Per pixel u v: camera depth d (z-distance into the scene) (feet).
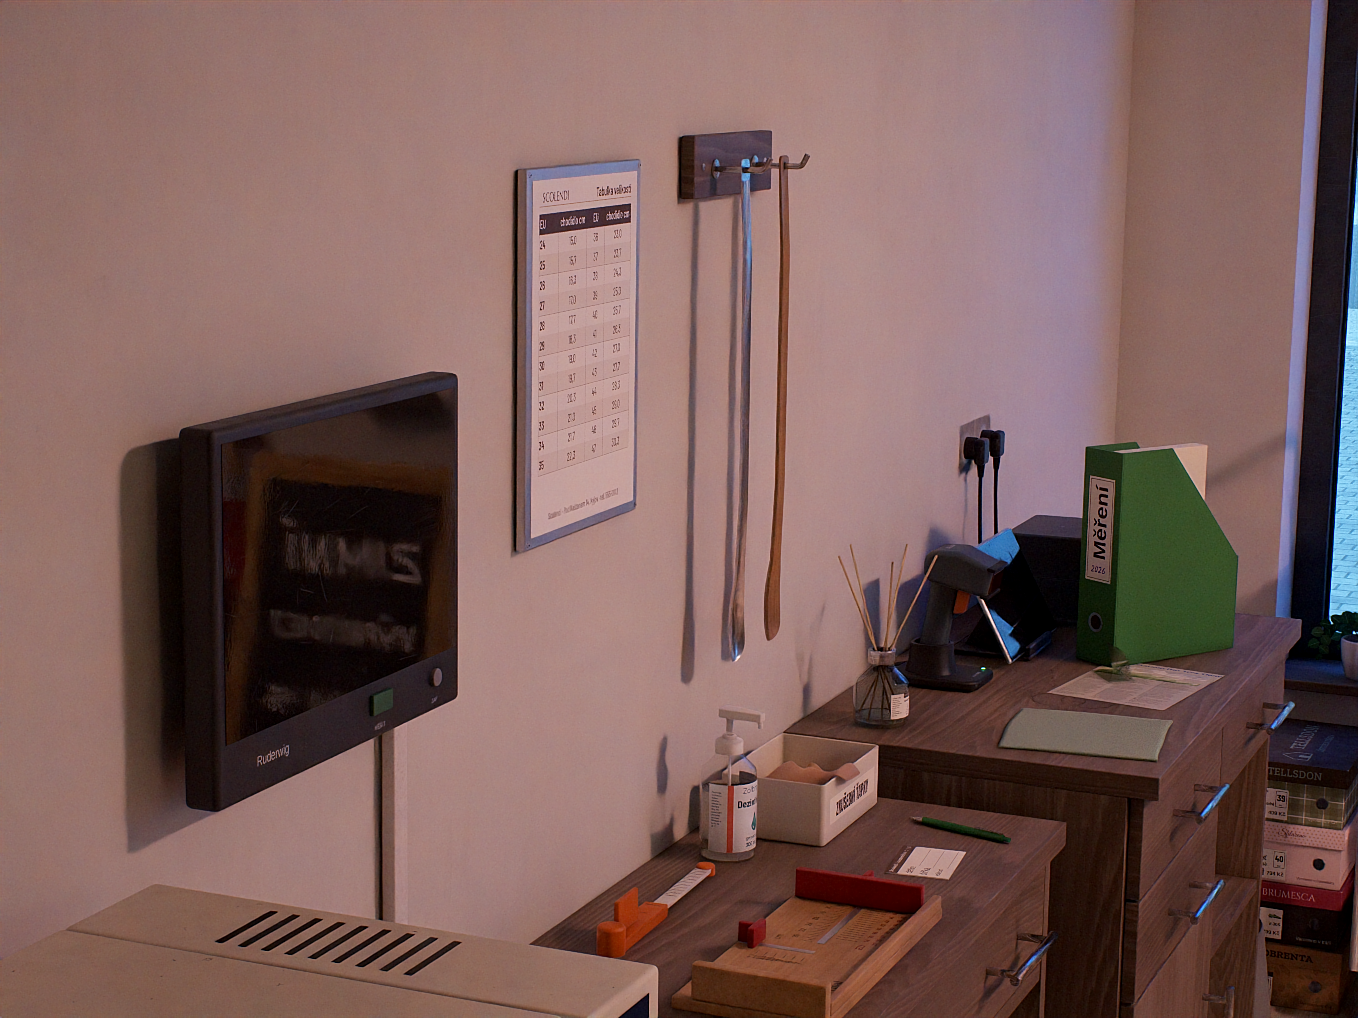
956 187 12.702
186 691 6.583
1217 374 15.906
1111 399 16.054
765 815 10.042
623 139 9.046
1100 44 15.058
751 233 10.239
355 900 7.737
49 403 6.160
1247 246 15.712
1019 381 14.063
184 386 6.676
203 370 6.750
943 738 10.945
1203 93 15.670
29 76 5.988
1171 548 12.319
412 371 7.785
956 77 12.549
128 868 6.627
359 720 7.237
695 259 9.735
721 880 9.566
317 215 7.208
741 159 9.900
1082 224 15.029
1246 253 15.721
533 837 8.849
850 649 11.802
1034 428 14.432
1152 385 16.074
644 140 9.212
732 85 9.927
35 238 6.058
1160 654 12.386
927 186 12.274
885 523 12.119
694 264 9.730
